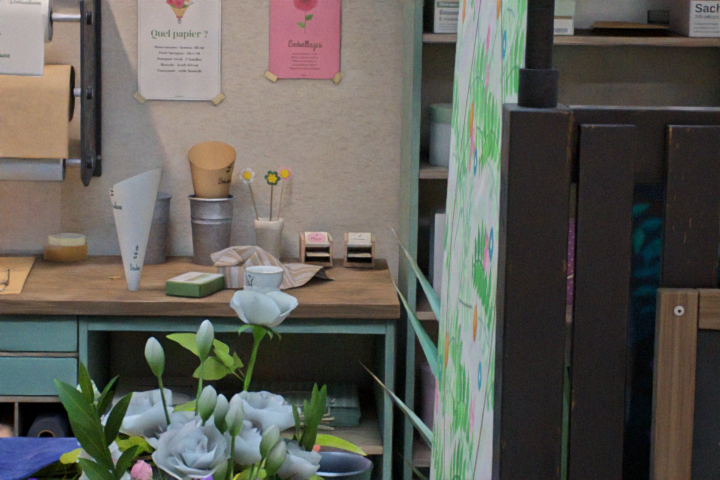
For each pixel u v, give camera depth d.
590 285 1.546
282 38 4.957
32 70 4.642
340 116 4.992
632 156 1.532
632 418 1.646
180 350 5.007
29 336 4.420
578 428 1.563
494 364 1.608
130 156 4.994
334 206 5.025
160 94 4.969
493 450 1.608
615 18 4.924
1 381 4.434
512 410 1.556
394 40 4.967
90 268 4.789
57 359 4.430
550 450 1.562
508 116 1.532
